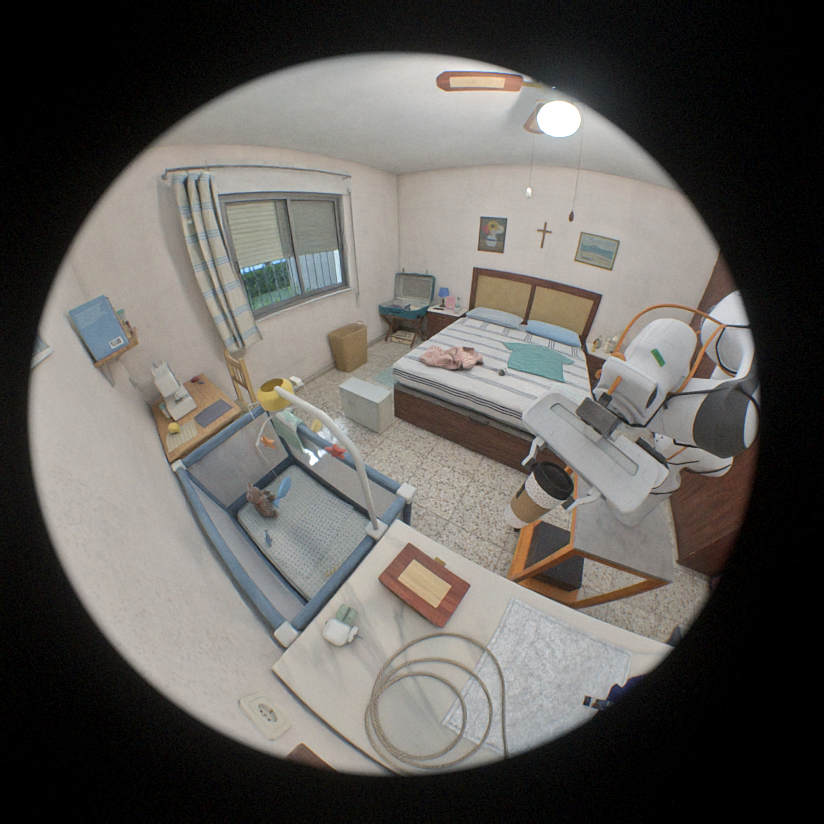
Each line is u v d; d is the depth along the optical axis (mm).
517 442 1537
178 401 1172
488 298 2773
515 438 1530
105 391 566
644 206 1135
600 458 222
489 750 173
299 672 299
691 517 909
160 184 757
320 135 1123
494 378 1611
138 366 1165
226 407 1211
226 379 1845
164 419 1146
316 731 202
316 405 2382
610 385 216
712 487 811
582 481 690
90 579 135
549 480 257
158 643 159
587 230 1635
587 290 1970
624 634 278
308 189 1614
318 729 209
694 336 170
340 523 1239
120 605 152
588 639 296
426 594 392
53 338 289
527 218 1924
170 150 666
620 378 189
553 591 840
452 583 406
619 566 461
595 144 806
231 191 1147
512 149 1277
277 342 2166
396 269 3217
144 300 1046
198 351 1537
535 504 268
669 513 1158
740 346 141
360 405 1966
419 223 2647
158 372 1061
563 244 1875
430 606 373
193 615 279
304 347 2480
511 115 788
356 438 2009
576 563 847
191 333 1434
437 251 2780
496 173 1770
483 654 322
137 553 271
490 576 451
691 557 777
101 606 123
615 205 1311
